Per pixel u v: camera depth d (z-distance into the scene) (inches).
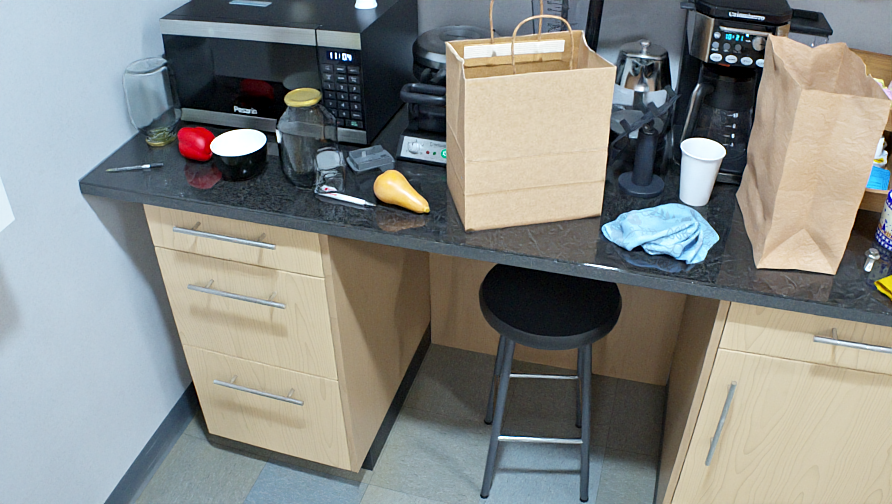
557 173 56.20
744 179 59.47
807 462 60.15
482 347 97.95
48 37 57.56
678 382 76.06
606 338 91.44
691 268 53.59
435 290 94.71
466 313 95.42
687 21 63.47
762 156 53.65
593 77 52.36
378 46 65.87
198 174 64.89
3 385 58.30
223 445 85.86
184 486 80.88
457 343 98.78
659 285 53.31
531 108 52.95
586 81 52.45
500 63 58.10
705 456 62.90
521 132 53.88
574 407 90.64
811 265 52.80
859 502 61.17
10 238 57.27
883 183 60.01
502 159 54.75
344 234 58.80
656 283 53.29
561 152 55.36
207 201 61.31
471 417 89.59
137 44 69.14
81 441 69.43
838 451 58.55
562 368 96.05
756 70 60.35
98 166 66.46
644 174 61.15
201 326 71.75
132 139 70.58
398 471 83.16
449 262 91.60
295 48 64.19
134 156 67.81
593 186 57.43
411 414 90.04
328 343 67.80
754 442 60.48
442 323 97.53
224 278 66.96
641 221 56.08
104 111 66.34
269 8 67.56
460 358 97.73
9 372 58.89
